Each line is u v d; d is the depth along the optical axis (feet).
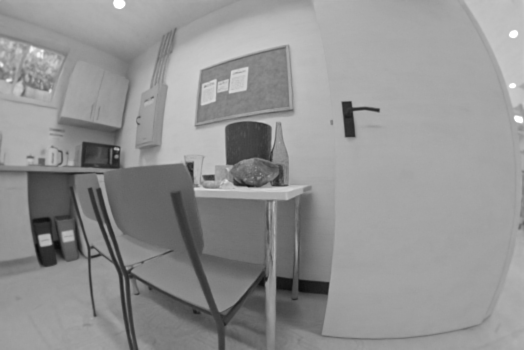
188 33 4.844
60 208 4.029
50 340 0.774
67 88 3.409
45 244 2.559
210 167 4.343
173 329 2.176
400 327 1.683
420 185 1.722
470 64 1.219
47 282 1.943
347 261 2.073
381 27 1.761
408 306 1.681
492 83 1.070
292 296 3.284
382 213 1.917
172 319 2.423
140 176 1.068
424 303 1.582
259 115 3.881
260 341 2.133
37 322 0.864
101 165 4.830
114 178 1.218
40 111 2.971
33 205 2.957
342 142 2.105
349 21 1.944
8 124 1.806
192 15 4.512
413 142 1.748
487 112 1.199
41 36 1.887
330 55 2.106
